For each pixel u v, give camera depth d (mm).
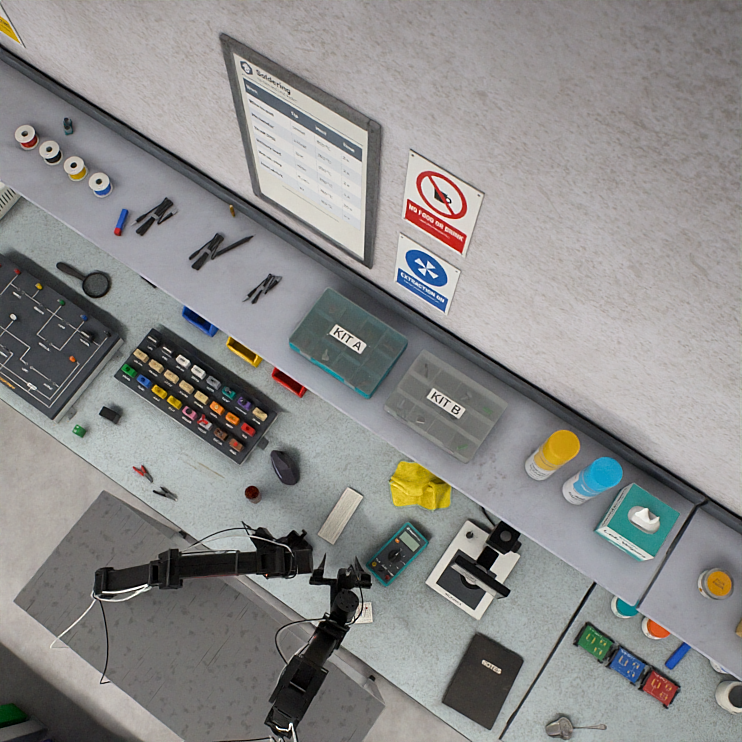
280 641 1936
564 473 1622
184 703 1905
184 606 1961
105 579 1831
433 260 1436
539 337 1444
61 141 1830
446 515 2029
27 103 1858
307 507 2039
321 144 1328
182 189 1794
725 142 813
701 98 786
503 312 1447
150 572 1714
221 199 1783
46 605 1966
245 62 1252
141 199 1790
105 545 2001
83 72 1696
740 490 1466
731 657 1528
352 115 1185
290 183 1529
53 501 2973
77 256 2222
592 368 1421
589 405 1559
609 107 871
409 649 1949
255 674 1918
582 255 1146
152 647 1938
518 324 1451
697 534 1588
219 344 2153
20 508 2968
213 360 2142
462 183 1172
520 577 1988
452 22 908
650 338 1221
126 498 2972
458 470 1627
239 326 1712
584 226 1085
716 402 1259
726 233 924
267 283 1735
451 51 951
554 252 1184
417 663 1940
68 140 1831
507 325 1482
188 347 2152
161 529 2568
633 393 1406
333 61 1116
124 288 2196
